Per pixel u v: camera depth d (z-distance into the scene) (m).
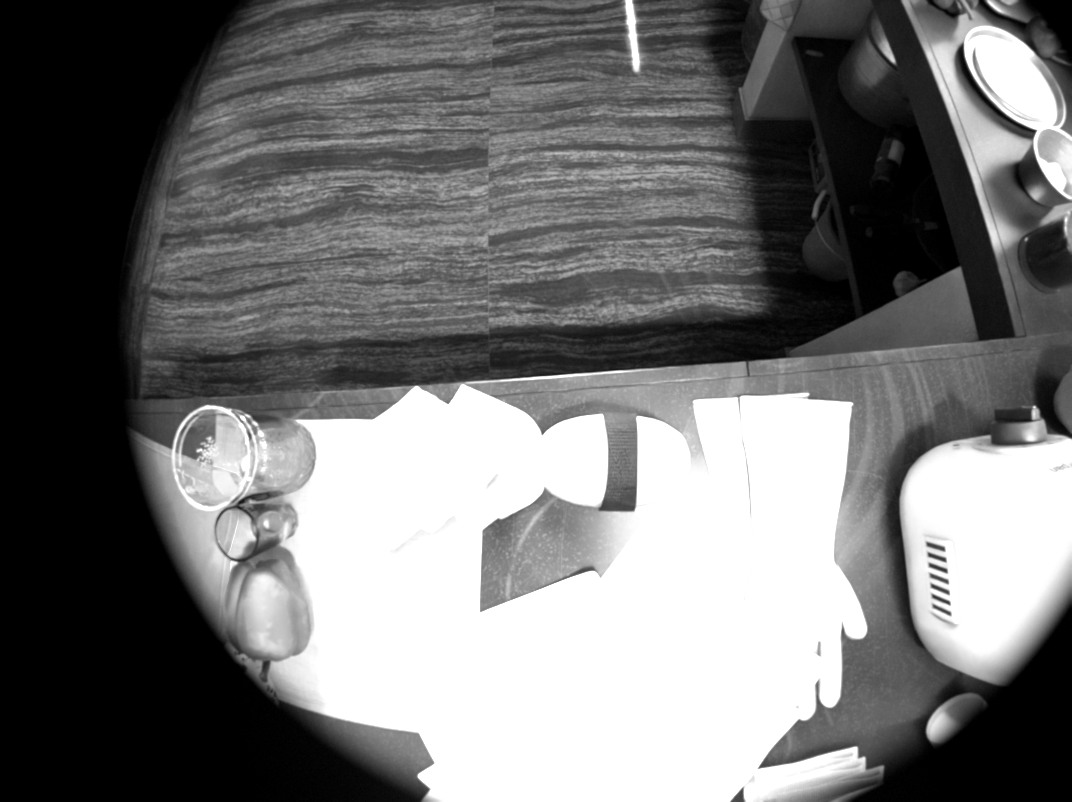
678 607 0.388
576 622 0.380
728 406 0.427
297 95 1.422
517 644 0.374
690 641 0.379
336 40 1.485
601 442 0.368
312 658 0.355
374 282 1.281
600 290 1.313
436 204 1.349
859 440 0.433
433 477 0.392
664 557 0.398
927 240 0.936
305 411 0.410
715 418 0.427
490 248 1.325
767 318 1.321
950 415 0.443
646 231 1.364
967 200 0.526
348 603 0.371
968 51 0.565
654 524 0.405
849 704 0.373
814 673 0.360
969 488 0.333
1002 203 0.510
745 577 0.394
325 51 1.472
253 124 1.389
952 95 0.545
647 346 1.282
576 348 1.269
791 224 1.397
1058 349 0.469
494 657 0.369
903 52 0.603
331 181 1.350
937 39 0.570
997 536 0.296
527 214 1.356
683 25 1.567
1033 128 0.528
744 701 0.360
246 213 1.311
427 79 1.456
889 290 0.907
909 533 0.384
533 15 1.544
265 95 1.419
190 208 1.305
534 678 0.366
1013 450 0.336
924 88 0.573
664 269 1.339
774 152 1.456
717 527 0.407
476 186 1.369
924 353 0.457
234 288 1.252
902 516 0.399
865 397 0.443
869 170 0.973
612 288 1.316
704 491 0.414
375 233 1.317
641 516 0.406
